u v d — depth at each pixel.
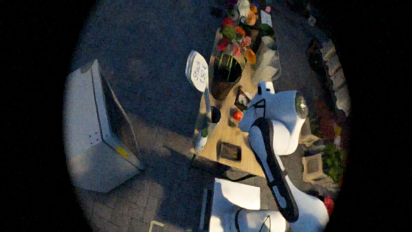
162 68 1.900
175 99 1.764
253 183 1.588
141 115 1.589
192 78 0.451
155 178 1.376
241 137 0.927
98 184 0.946
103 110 0.668
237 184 0.990
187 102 1.787
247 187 0.997
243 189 0.986
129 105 1.594
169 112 1.679
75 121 0.607
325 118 1.558
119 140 0.768
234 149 0.879
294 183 1.703
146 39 2.036
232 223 0.812
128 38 1.970
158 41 2.073
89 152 0.609
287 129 0.404
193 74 0.458
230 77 0.966
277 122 0.410
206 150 0.839
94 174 0.797
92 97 0.677
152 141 1.506
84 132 0.603
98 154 0.673
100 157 0.706
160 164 1.437
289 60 2.712
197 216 1.335
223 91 0.882
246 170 0.849
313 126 1.749
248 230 0.549
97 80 0.719
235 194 0.960
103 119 0.651
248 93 1.002
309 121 1.825
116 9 2.168
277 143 0.381
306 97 2.409
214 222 0.864
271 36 1.103
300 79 2.566
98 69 0.756
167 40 2.120
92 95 0.680
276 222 0.576
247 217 0.577
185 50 2.125
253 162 0.879
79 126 0.606
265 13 1.563
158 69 1.877
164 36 2.141
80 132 0.597
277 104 0.422
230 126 0.928
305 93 2.444
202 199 1.305
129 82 1.704
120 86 1.656
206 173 1.512
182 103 1.765
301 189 1.693
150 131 1.541
